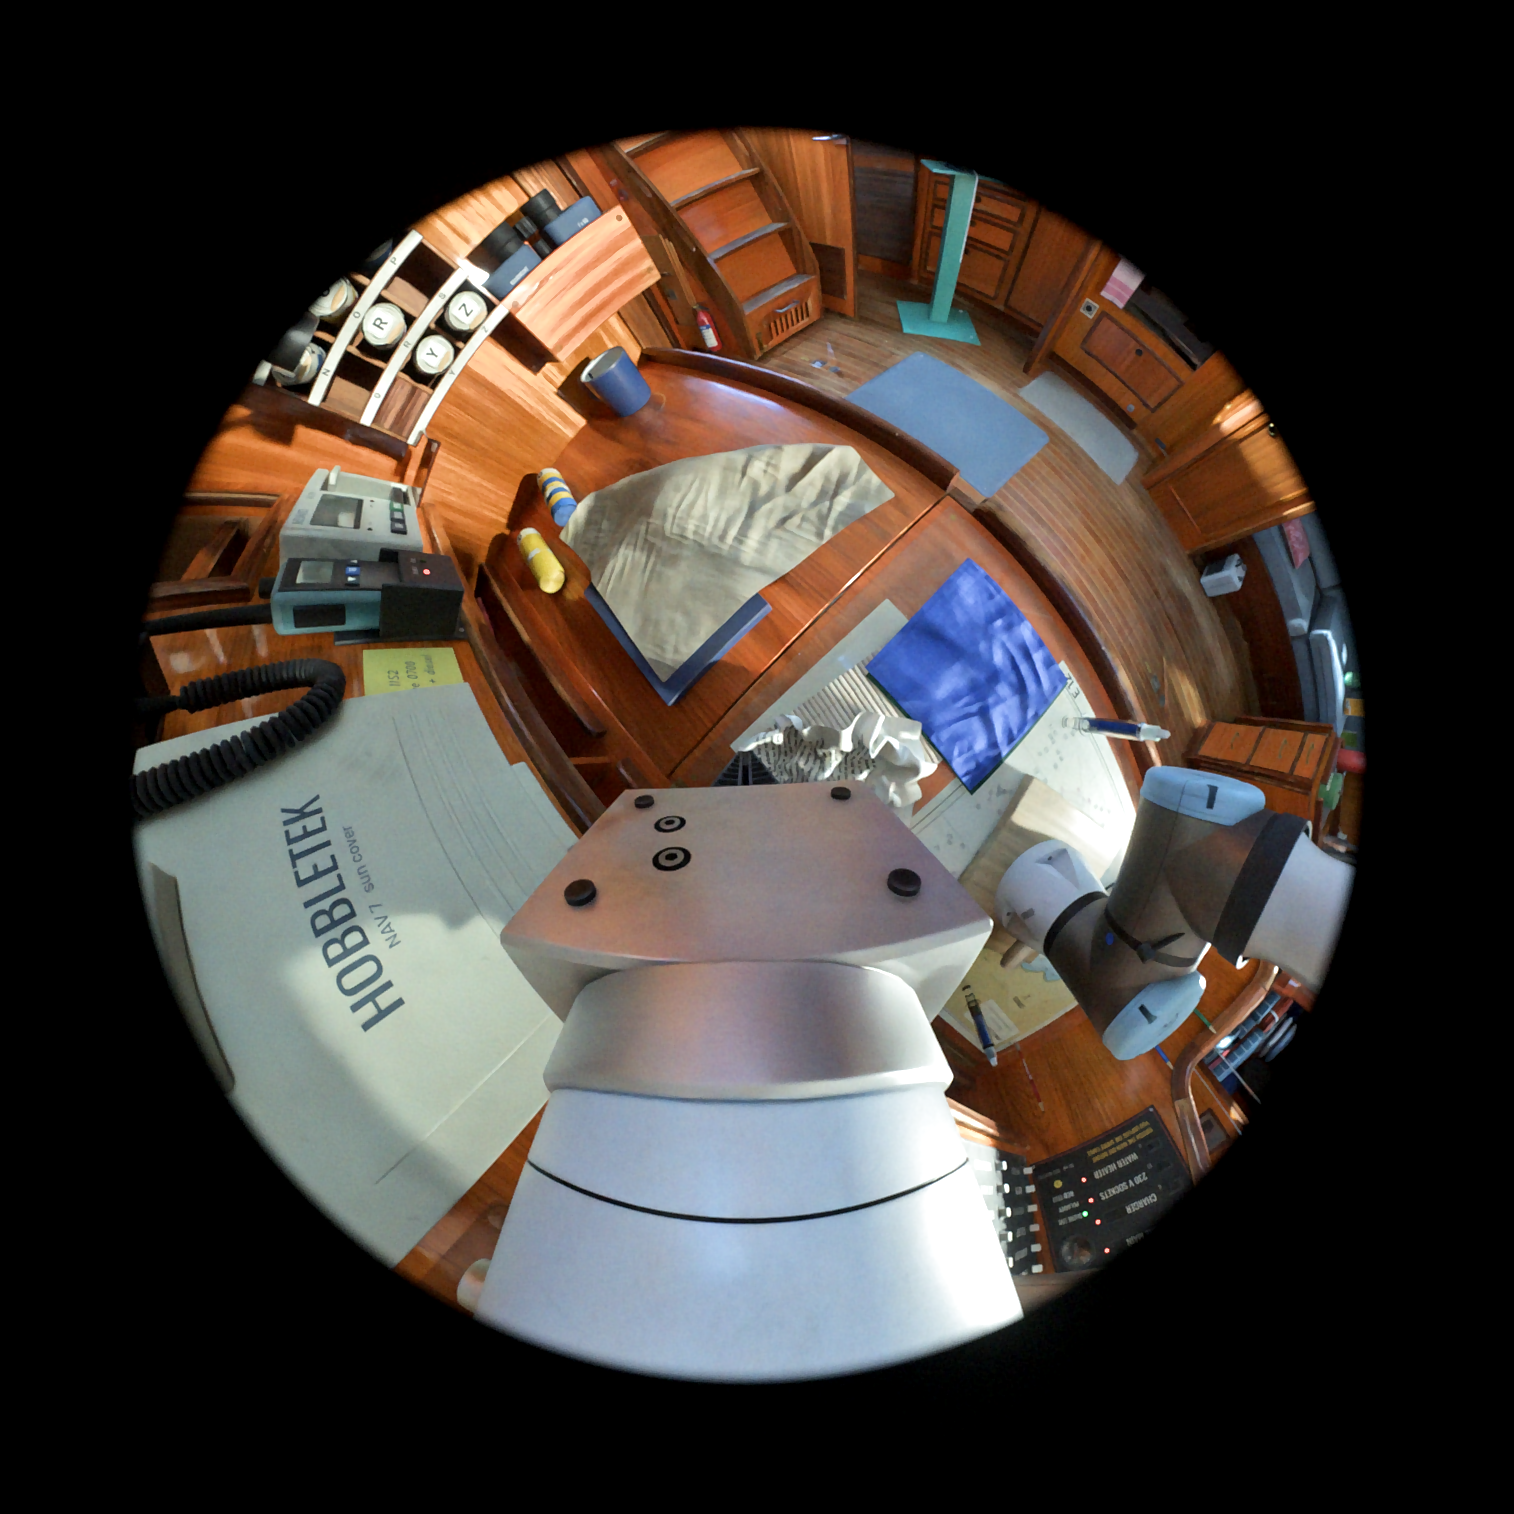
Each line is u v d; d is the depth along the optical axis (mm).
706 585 279
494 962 70
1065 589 168
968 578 214
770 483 248
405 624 121
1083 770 209
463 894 76
